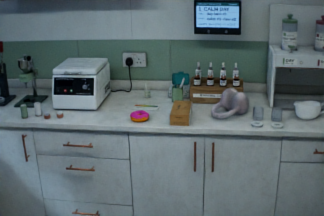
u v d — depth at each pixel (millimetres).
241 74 2790
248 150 2317
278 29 2627
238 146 2317
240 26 2517
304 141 2253
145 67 2866
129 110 2562
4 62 2998
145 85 2720
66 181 2552
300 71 2697
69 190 2571
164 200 2499
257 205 2427
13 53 2964
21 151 2526
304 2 2574
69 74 2509
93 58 2756
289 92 2770
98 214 2554
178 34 2762
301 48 2563
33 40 2914
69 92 2549
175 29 2754
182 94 2654
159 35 2782
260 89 2792
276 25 2620
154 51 2820
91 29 2831
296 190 2360
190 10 2698
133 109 2572
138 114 2438
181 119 2320
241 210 2452
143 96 2783
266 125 2306
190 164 2394
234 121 2369
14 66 2998
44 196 2616
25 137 2488
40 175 2565
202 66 2809
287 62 2435
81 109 2569
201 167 2391
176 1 2690
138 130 2345
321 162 2290
